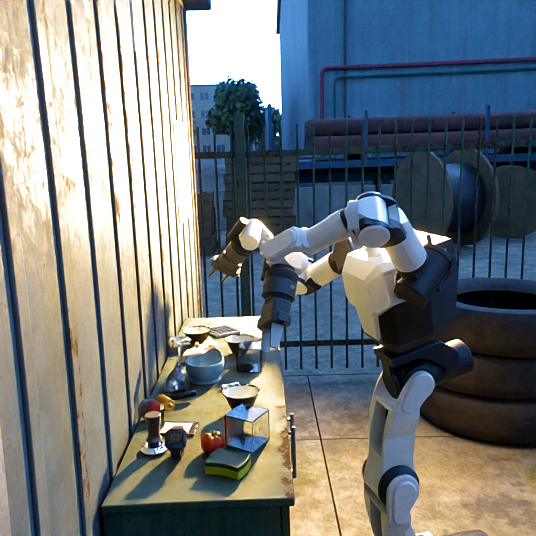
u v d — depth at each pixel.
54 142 1.024
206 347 2.083
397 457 1.967
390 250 1.538
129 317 1.562
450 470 3.273
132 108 1.687
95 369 1.245
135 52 1.737
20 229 0.887
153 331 1.886
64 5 1.134
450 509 2.935
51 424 0.991
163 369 1.974
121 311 1.472
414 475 1.976
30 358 0.892
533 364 3.406
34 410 0.904
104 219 1.348
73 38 1.161
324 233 1.520
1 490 0.779
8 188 0.835
